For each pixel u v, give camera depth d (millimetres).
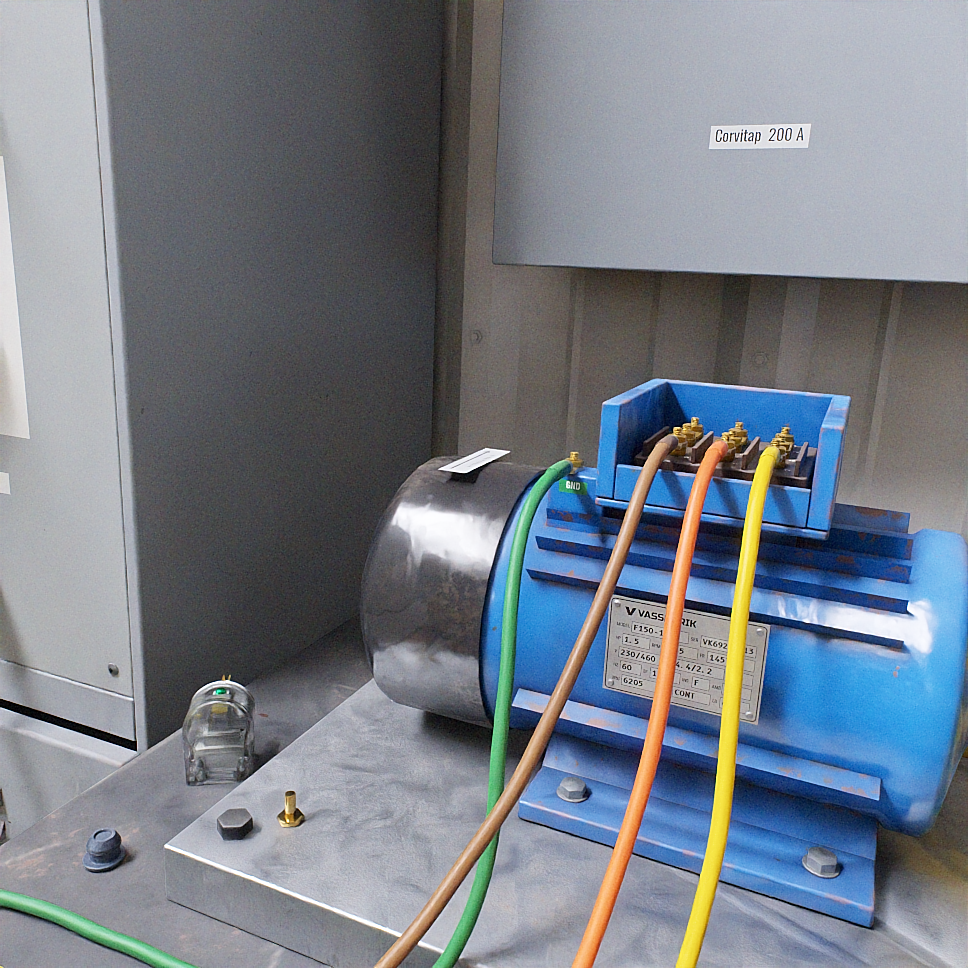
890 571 415
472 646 470
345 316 808
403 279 897
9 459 643
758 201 654
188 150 602
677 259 686
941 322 804
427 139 903
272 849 441
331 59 736
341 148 766
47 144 565
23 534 654
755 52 634
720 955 387
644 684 429
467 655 474
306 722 621
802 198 641
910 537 450
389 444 918
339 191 772
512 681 394
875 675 401
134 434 592
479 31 900
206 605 685
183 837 448
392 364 901
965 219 604
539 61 697
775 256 657
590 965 335
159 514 624
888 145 613
